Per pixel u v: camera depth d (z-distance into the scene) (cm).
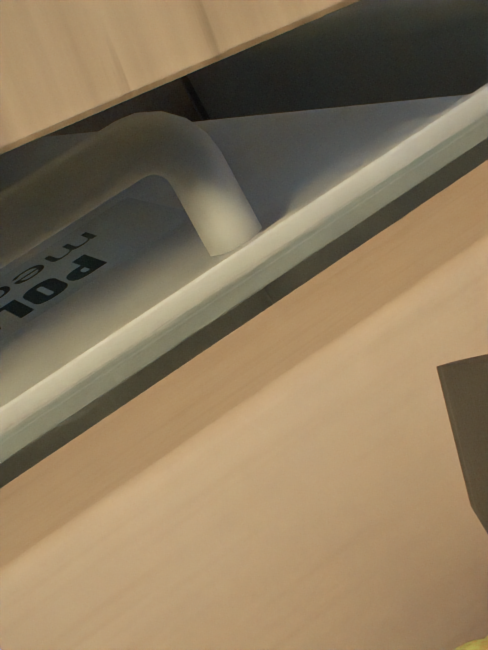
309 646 31.6
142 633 30.4
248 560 31.0
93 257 61.6
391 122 57.0
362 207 49.7
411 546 32.2
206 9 36.8
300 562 31.4
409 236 34.5
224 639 31.0
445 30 72.4
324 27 85.5
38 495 32.0
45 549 29.7
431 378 31.9
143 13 36.3
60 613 29.8
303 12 37.6
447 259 32.2
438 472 32.2
